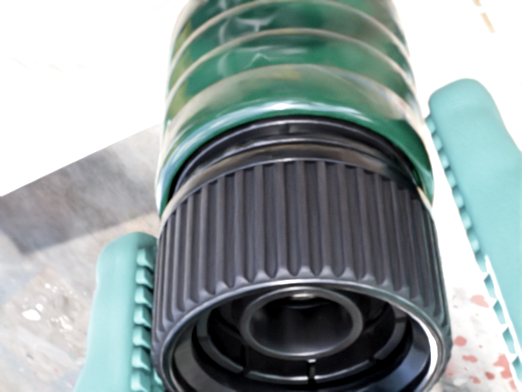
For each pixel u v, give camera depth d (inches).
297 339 4.11
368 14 4.44
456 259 50.32
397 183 3.69
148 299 4.13
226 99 3.88
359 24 4.25
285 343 4.09
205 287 3.36
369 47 4.14
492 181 3.35
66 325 80.65
